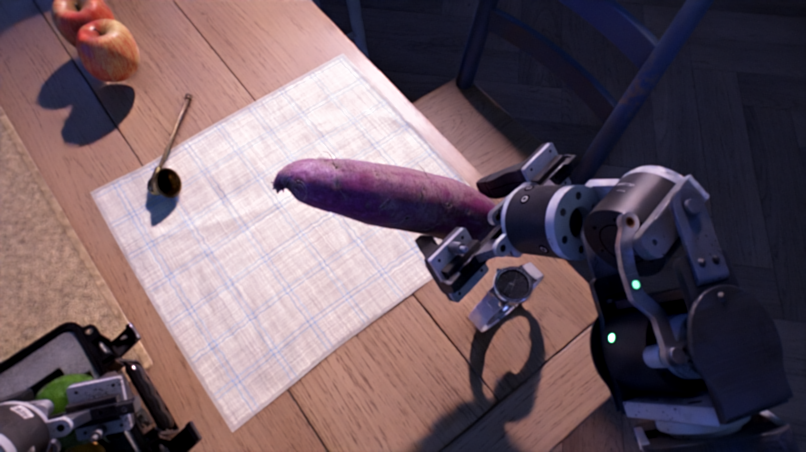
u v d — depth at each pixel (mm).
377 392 610
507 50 1848
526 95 1759
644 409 351
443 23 1908
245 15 880
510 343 634
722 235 1527
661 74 830
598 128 1698
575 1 906
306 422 596
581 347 632
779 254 1500
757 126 1697
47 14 883
